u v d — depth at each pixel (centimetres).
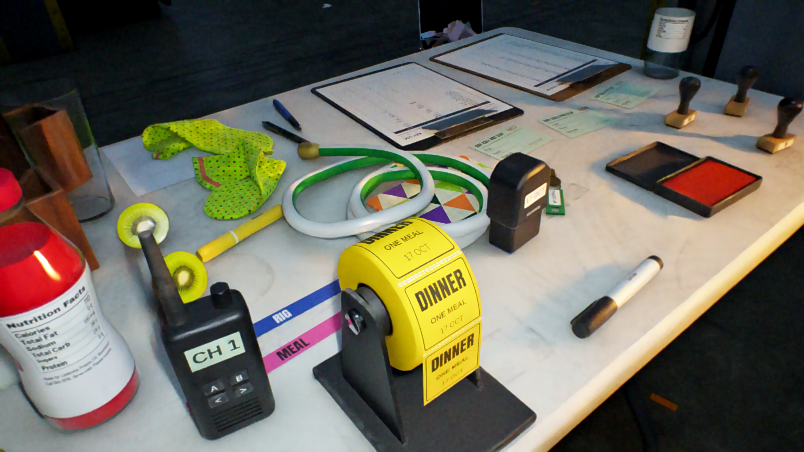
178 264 53.0
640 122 82.3
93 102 297.1
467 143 79.2
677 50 92.4
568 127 81.7
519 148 77.0
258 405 41.1
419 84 97.6
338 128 85.1
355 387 42.6
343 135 83.0
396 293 32.8
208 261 59.2
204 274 54.8
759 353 138.5
